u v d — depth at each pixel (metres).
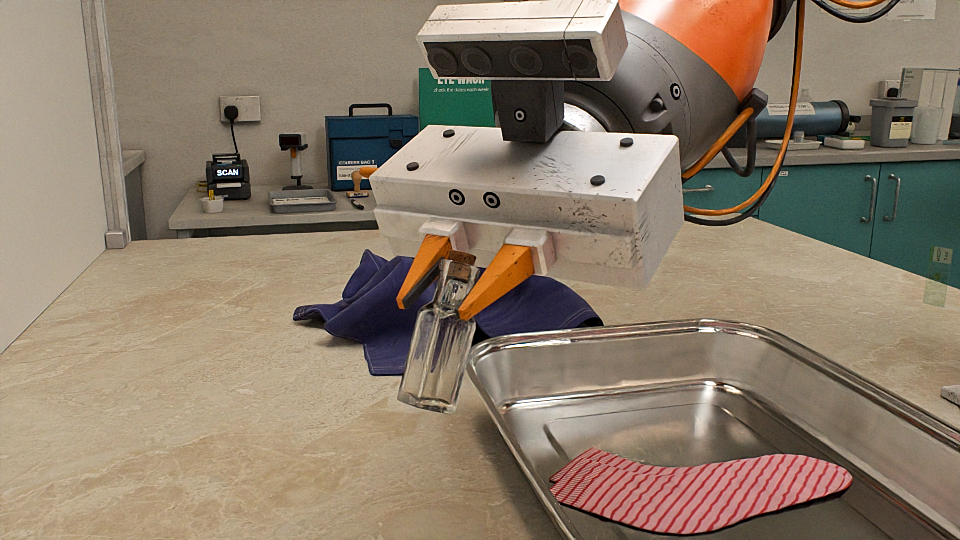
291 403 0.734
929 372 0.804
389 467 0.619
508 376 0.725
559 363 0.738
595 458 0.622
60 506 0.566
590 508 0.555
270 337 0.908
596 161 0.345
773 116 2.585
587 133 0.369
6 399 0.744
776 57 2.876
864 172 2.402
